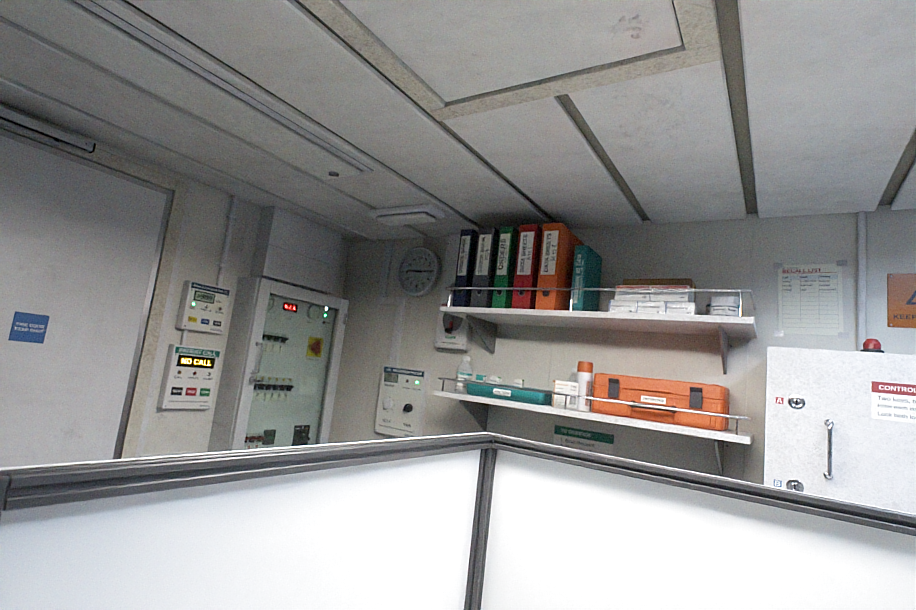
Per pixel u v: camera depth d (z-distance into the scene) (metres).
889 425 1.128
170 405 1.789
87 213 1.596
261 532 0.697
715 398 1.392
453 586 1.132
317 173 1.599
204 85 1.139
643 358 1.699
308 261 2.237
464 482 1.163
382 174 1.599
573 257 1.772
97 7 0.935
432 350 2.177
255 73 1.103
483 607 1.178
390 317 2.342
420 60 0.988
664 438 1.619
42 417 1.508
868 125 1.021
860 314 1.391
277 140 1.386
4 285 1.428
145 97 1.276
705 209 1.565
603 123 1.135
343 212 2.064
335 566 0.819
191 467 0.579
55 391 1.534
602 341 1.784
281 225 2.112
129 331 1.707
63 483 0.474
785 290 1.512
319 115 1.259
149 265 1.757
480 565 1.173
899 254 1.385
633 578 1.022
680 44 0.858
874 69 0.858
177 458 0.585
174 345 1.799
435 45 0.937
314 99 1.184
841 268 1.447
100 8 0.939
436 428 2.093
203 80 1.131
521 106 1.106
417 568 1.013
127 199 1.693
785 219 1.548
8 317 1.437
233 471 0.631
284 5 0.876
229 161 1.648
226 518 0.651
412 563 0.998
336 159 1.477
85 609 0.518
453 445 1.074
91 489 0.494
